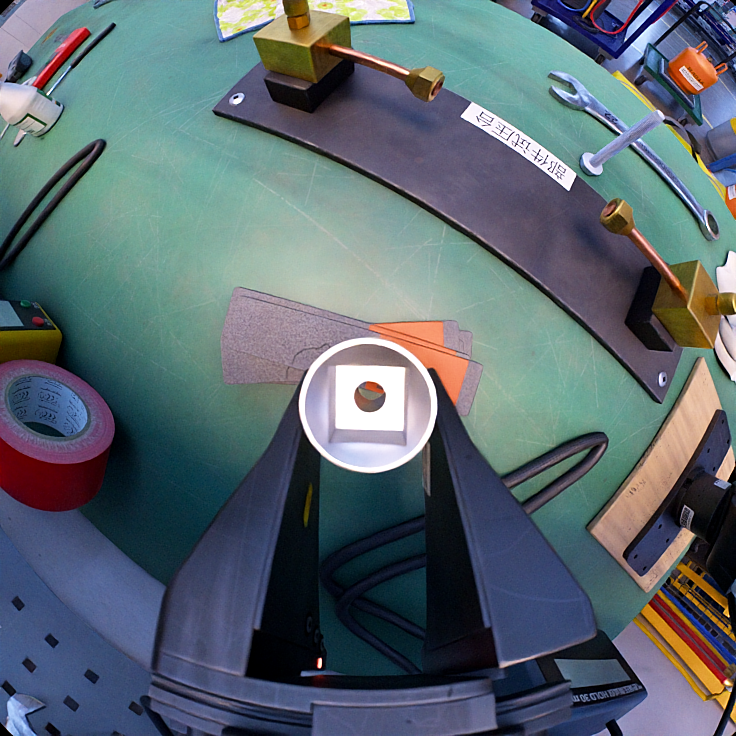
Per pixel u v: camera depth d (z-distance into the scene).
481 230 0.206
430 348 0.190
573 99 0.193
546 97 0.202
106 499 0.234
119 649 0.140
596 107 0.194
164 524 0.236
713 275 0.217
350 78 0.193
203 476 0.231
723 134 0.688
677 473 0.226
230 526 0.057
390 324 0.201
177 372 0.224
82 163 0.193
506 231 0.206
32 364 0.173
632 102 0.198
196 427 0.227
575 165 0.209
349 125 0.198
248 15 0.184
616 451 0.232
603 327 0.212
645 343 0.208
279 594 0.054
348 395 0.088
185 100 0.201
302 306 0.193
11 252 0.198
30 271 0.212
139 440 0.229
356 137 0.199
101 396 0.225
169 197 0.211
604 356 0.224
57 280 0.214
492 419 0.228
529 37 0.192
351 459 0.075
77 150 0.200
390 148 0.200
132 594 0.207
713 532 0.157
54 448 0.139
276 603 0.052
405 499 0.233
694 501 0.192
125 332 0.220
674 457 0.224
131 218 0.211
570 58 0.194
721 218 0.209
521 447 0.230
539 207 0.204
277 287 0.219
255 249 0.216
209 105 0.202
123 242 0.213
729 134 0.634
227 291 0.219
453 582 0.063
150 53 0.188
